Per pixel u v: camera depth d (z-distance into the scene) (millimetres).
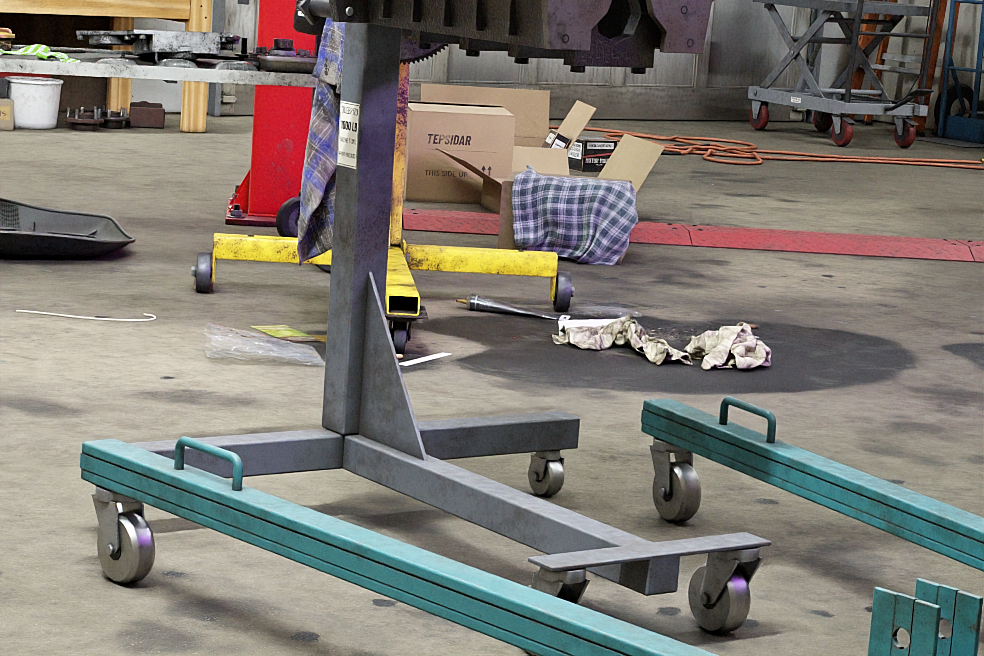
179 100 9748
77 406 4185
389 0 3194
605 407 4491
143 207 6850
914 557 3555
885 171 9433
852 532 3678
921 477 4089
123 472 3091
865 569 3468
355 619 3054
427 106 7482
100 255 5908
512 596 2579
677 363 4993
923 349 5374
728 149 9739
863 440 4357
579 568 2901
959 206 8357
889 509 3174
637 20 3029
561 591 2929
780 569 3436
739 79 11359
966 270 6727
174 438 3992
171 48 5846
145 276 5636
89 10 8752
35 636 2897
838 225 7568
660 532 3597
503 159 7460
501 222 6390
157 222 6562
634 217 6334
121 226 6437
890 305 5987
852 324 5653
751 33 11352
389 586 2719
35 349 4668
